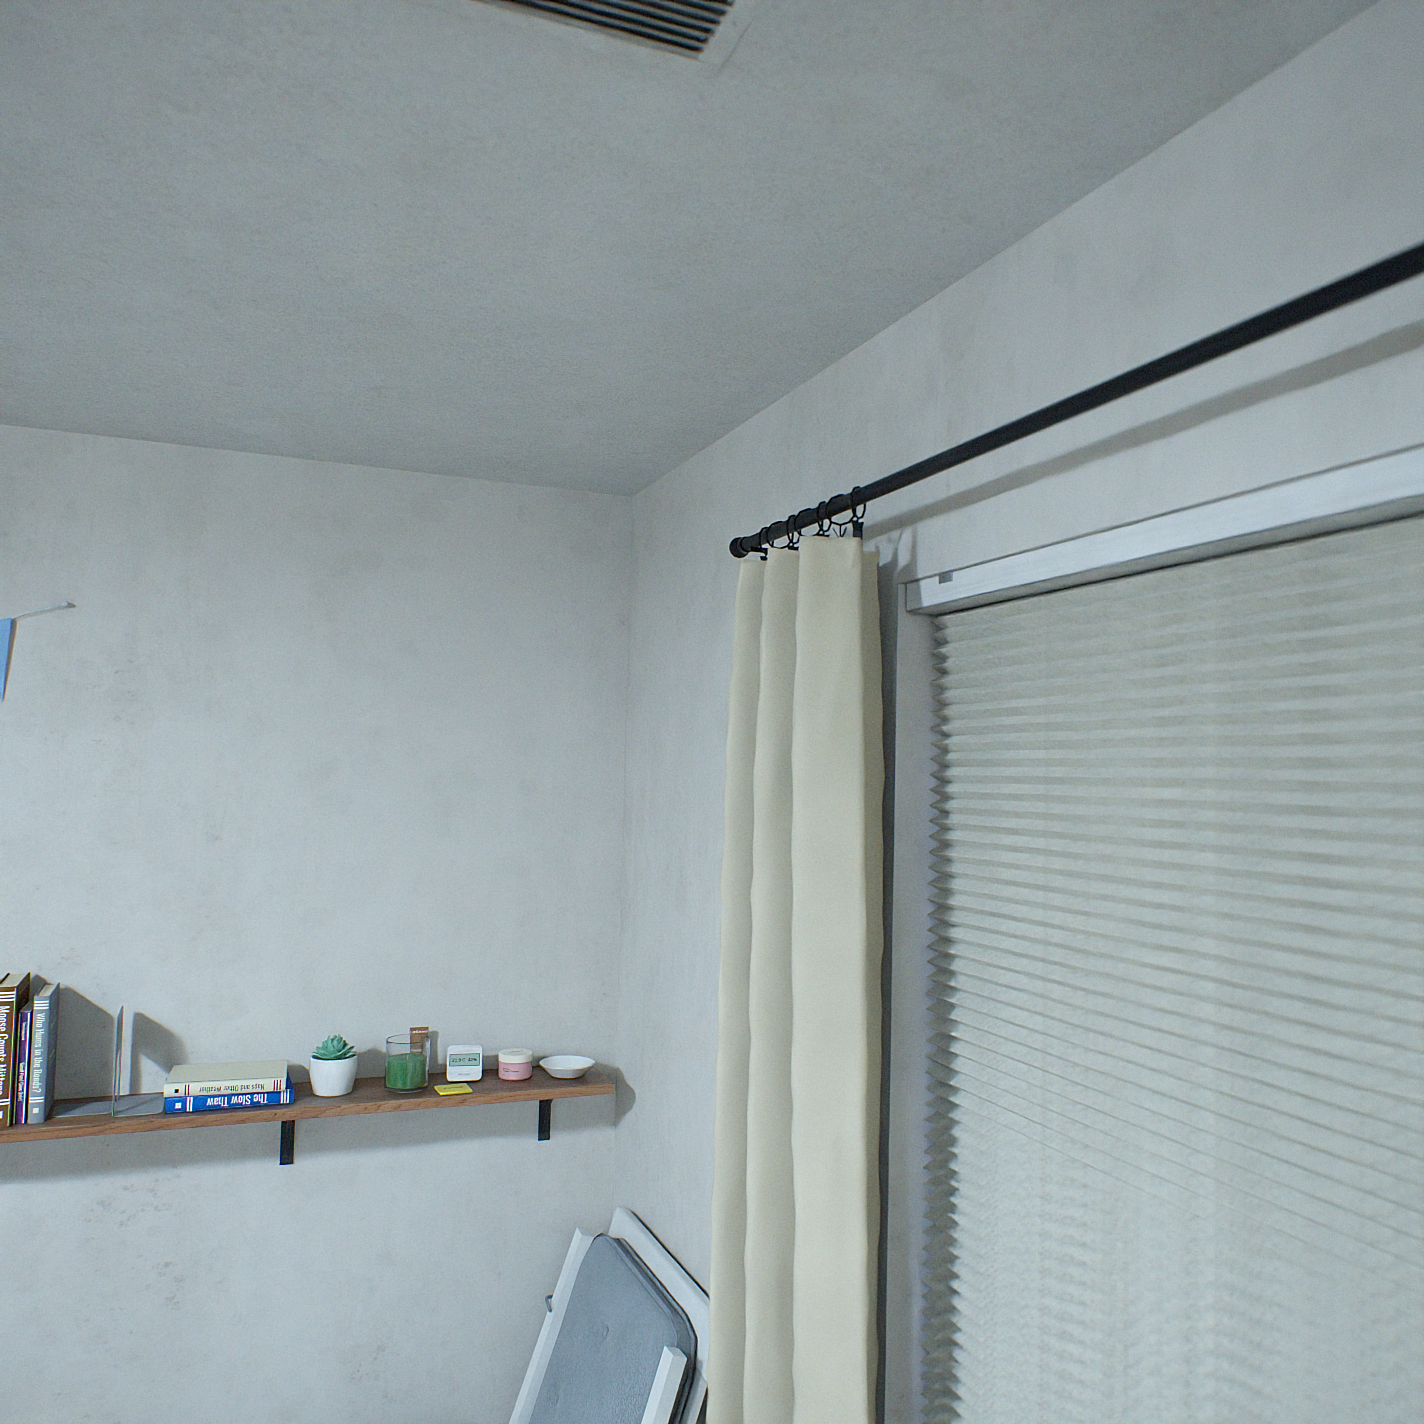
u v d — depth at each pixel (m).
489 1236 2.362
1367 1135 0.905
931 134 1.084
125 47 0.982
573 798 2.461
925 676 1.508
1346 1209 0.923
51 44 0.980
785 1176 1.432
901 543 1.496
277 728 2.250
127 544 2.166
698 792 2.107
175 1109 2.019
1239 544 1.032
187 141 1.128
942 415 1.420
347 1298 2.258
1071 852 1.235
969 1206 1.380
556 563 2.466
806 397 1.767
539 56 0.980
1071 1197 1.234
